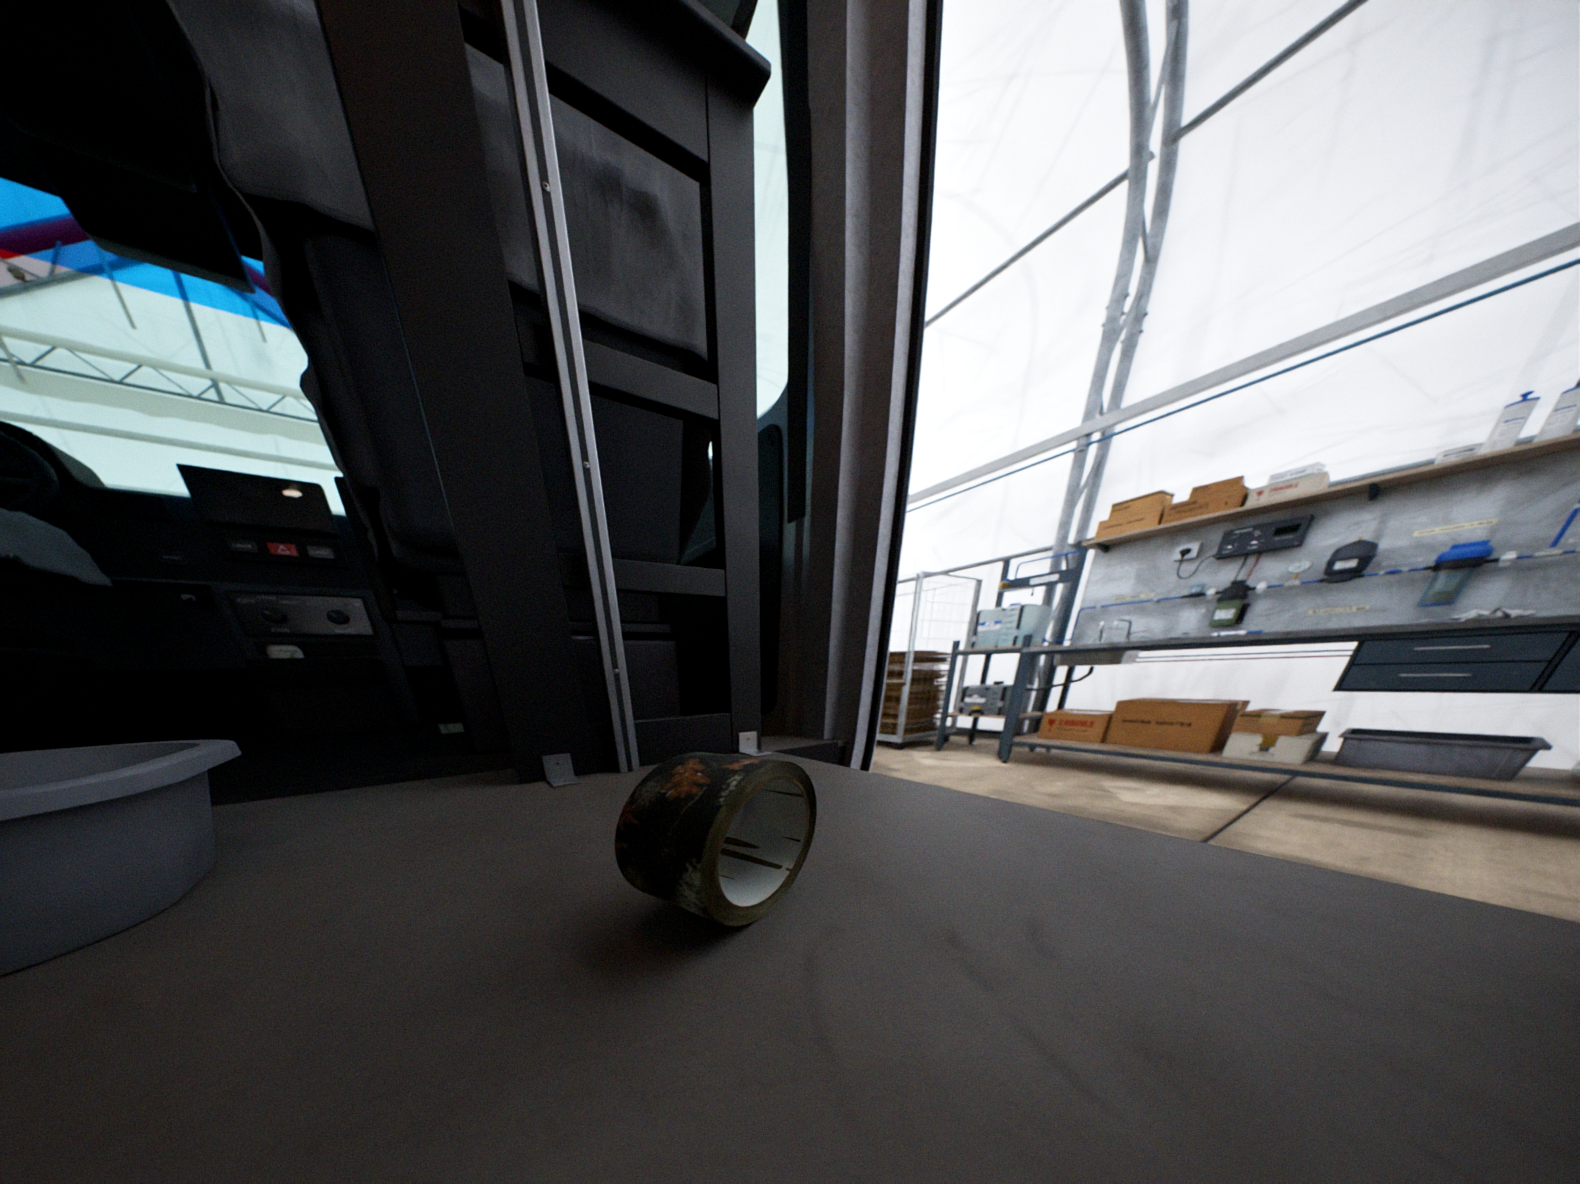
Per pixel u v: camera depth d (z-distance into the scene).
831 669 0.777
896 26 0.470
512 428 0.431
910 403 0.612
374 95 0.327
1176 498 2.405
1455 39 1.559
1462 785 1.445
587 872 0.295
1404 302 1.602
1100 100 2.087
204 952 0.219
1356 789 1.922
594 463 0.459
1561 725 1.714
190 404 4.926
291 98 0.395
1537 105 1.491
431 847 0.349
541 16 0.356
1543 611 1.493
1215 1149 0.116
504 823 0.402
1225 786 2.032
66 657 0.736
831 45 0.495
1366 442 1.902
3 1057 0.159
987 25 2.035
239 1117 0.134
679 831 0.184
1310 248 1.899
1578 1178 0.107
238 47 0.374
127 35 0.679
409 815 0.436
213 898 0.276
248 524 1.050
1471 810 1.628
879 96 0.502
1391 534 1.687
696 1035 0.159
